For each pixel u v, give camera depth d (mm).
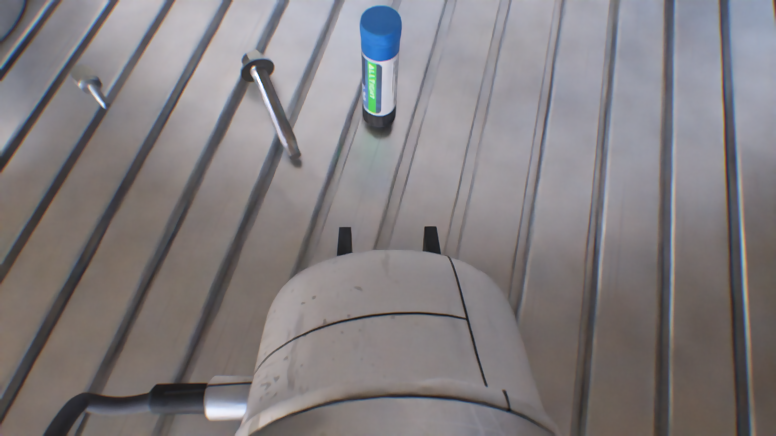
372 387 86
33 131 362
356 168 353
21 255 322
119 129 364
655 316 311
